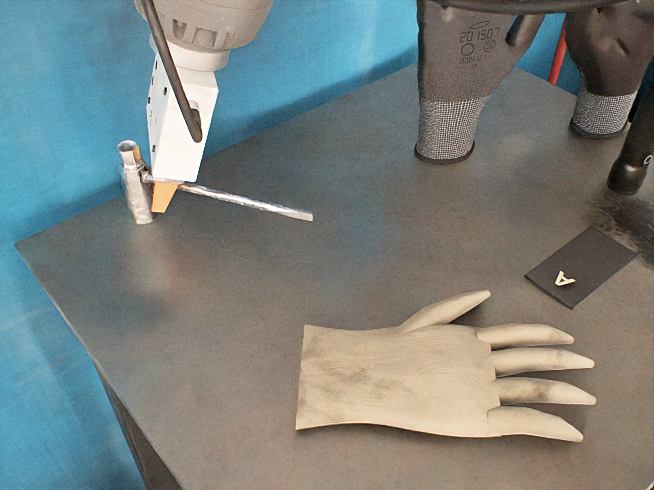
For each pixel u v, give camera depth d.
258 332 0.521
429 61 0.601
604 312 0.540
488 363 0.478
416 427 0.447
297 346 0.512
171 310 0.537
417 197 0.643
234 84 0.710
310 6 0.719
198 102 0.477
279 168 0.673
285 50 0.731
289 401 0.476
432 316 0.510
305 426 0.454
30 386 0.762
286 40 0.724
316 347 0.496
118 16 0.580
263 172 0.668
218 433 0.458
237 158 0.685
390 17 0.814
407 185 0.656
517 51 0.619
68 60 0.572
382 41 0.830
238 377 0.491
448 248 0.592
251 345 0.512
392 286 0.558
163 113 0.486
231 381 0.488
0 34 0.523
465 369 0.470
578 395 0.462
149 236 0.599
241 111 0.739
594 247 0.591
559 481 0.435
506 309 0.541
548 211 0.630
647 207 0.635
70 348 0.771
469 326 0.510
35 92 0.569
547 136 0.719
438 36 0.581
